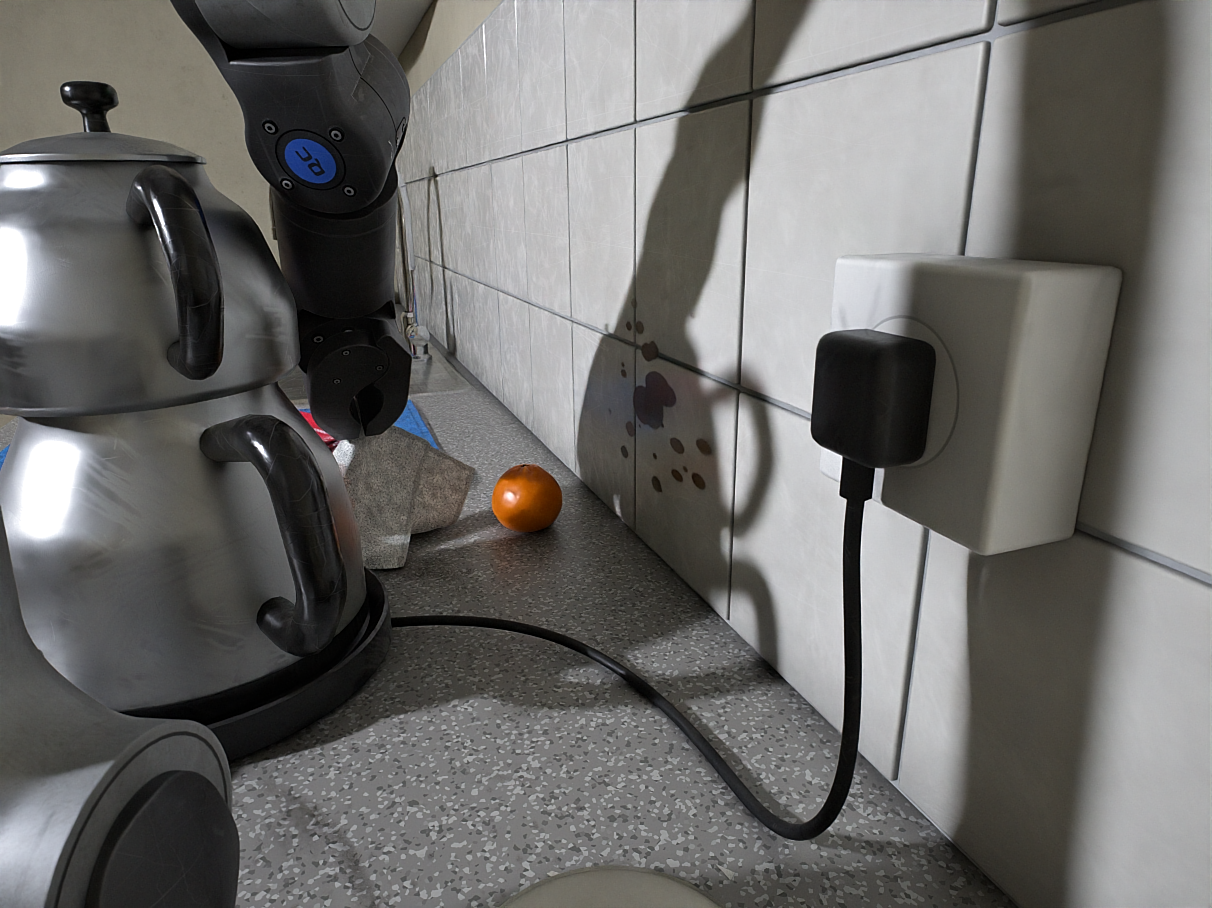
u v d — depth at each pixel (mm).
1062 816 258
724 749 370
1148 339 212
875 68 300
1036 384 216
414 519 606
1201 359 200
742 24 382
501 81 826
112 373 321
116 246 317
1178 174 200
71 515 334
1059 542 247
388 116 369
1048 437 223
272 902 291
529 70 725
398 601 513
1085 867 252
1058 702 255
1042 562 254
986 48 253
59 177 321
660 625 480
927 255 270
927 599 307
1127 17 208
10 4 1674
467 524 636
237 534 356
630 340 568
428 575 548
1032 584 259
